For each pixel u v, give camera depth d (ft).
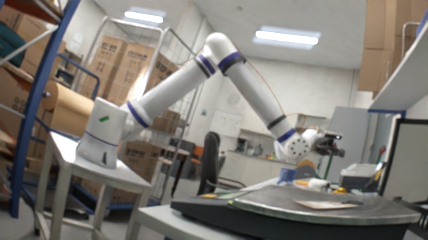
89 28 23.140
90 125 3.075
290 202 1.193
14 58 3.231
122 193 5.216
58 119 4.193
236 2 16.196
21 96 4.945
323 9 14.275
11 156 4.323
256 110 3.607
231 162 17.009
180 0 18.011
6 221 1.634
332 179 8.926
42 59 3.534
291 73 21.548
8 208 2.079
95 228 2.869
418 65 2.978
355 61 18.848
